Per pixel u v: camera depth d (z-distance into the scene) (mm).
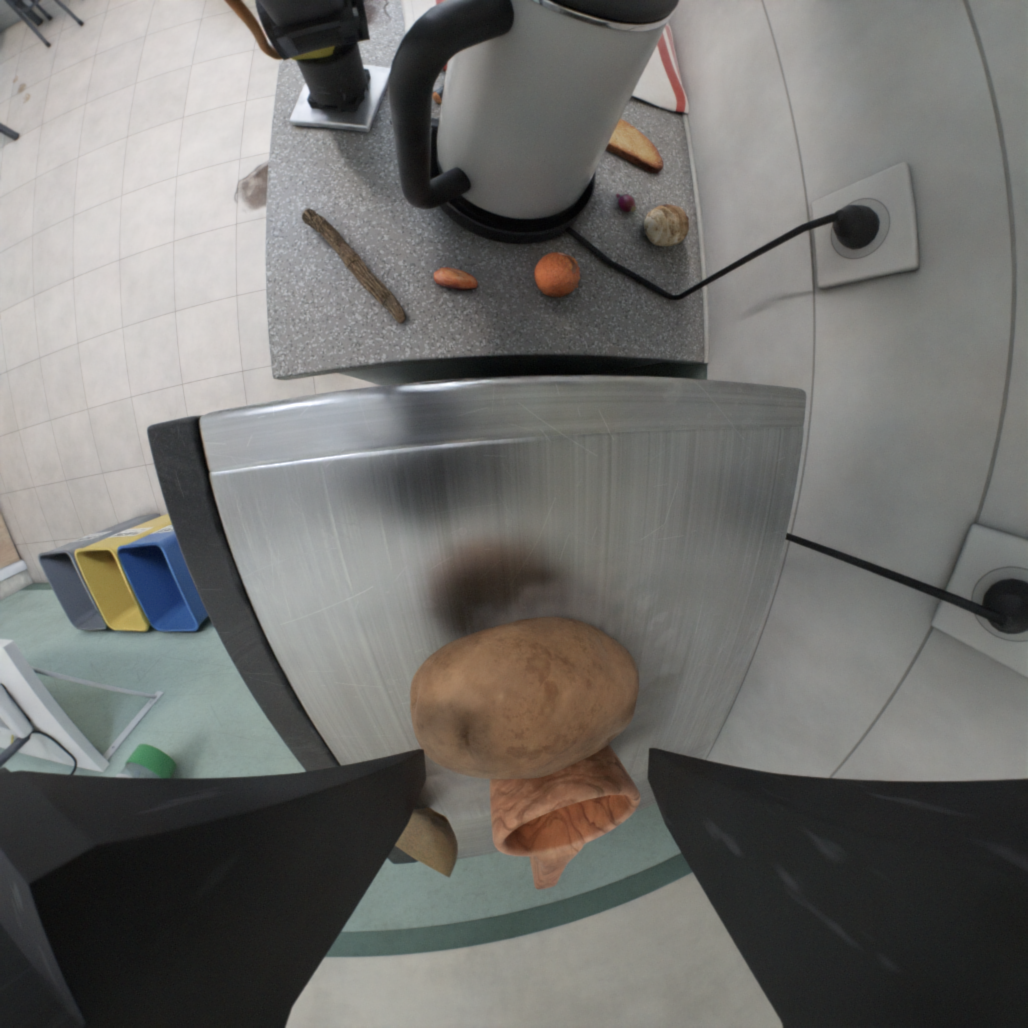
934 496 139
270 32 91
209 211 724
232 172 700
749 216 242
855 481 201
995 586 93
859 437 194
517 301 298
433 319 286
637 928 210
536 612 149
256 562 113
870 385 177
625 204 274
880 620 177
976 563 108
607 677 102
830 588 227
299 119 184
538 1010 136
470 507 128
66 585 585
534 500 133
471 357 309
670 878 260
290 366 265
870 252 143
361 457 113
